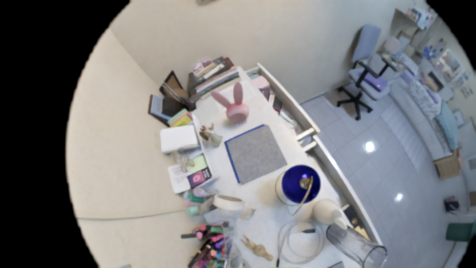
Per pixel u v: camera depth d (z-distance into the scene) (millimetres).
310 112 1361
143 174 199
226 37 402
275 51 612
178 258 163
